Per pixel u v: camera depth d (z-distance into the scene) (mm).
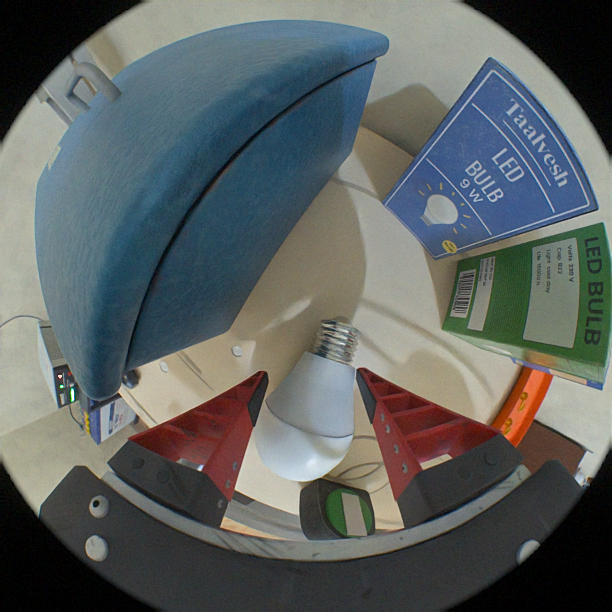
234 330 122
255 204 57
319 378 83
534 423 255
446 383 117
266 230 80
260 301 121
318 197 119
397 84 63
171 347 56
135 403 127
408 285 118
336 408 76
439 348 117
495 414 114
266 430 73
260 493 124
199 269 51
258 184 50
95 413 435
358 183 118
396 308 118
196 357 123
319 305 120
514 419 109
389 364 119
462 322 95
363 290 119
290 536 186
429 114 73
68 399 285
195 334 71
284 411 75
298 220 113
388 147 116
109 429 559
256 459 123
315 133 54
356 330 96
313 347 100
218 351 122
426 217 92
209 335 88
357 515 81
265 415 79
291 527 220
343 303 119
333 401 77
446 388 117
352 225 118
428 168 62
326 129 57
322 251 119
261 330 121
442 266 116
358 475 120
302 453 63
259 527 187
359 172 117
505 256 66
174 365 124
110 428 569
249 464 123
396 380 118
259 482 123
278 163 51
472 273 96
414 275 117
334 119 55
